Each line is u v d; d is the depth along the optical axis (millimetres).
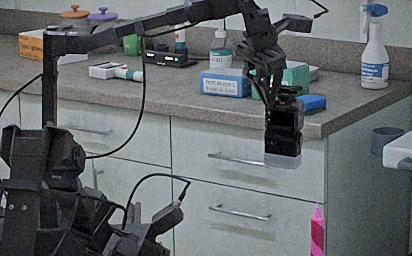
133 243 1710
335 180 2847
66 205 1605
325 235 2846
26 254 1363
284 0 3415
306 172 2821
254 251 2978
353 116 2887
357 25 3285
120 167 3194
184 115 2980
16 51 3789
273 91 1946
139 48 3646
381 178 3099
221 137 2955
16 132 1420
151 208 3161
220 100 3008
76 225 1636
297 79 2932
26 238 1370
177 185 3084
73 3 3932
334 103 2949
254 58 1892
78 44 1861
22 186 1386
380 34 3090
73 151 1453
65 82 3275
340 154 2852
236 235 3002
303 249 2881
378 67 3085
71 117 3264
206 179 3018
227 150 2953
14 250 1368
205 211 3046
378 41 3089
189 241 3105
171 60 3454
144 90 1876
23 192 1388
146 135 3108
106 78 3297
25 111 3374
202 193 3038
